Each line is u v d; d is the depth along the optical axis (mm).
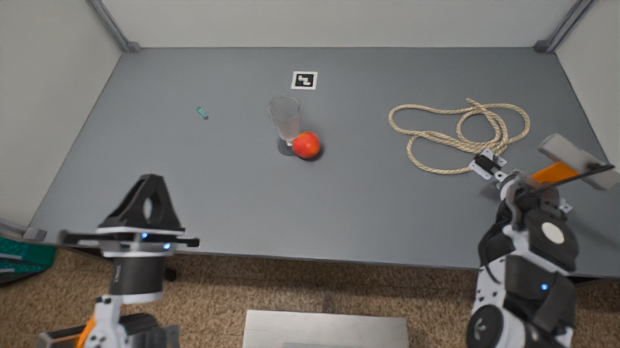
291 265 1346
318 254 662
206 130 853
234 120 865
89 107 909
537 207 371
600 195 692
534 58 917
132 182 782
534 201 379
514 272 318
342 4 864
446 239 662
